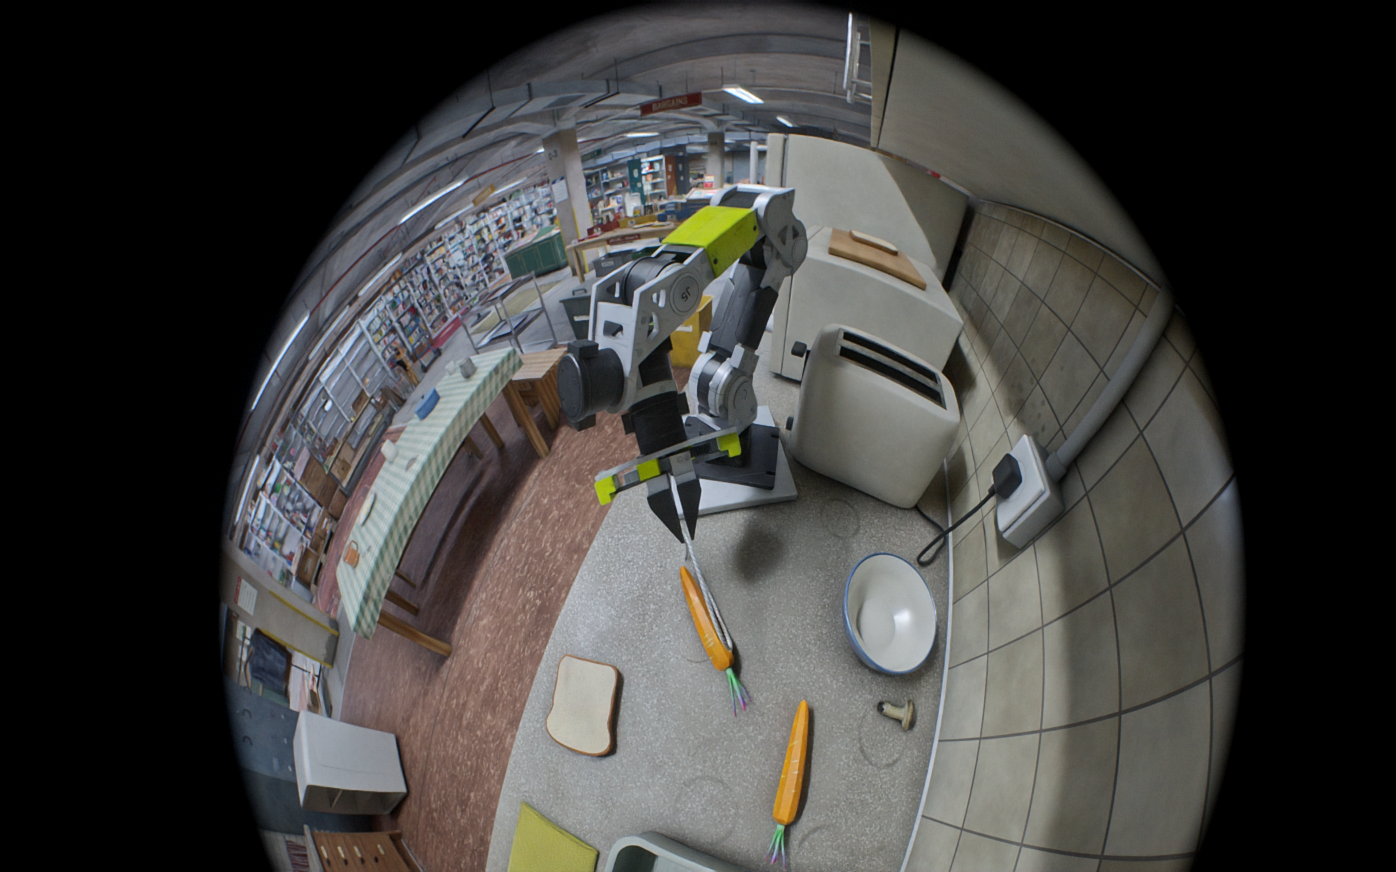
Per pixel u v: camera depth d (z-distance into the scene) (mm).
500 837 305
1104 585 122
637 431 279
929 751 358
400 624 889
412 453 849
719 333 321
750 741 371
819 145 297
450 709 1182
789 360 544
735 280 279
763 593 435
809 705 385
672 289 184
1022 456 226
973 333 395
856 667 401
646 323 192
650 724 376
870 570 406
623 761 360
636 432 282
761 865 318
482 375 988
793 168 388
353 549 618
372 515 744
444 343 3313
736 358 322
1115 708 88
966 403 445
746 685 394
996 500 281
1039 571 226
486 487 1673
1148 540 65
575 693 374
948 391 339
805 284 391
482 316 3261
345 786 438
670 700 387
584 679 380
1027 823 146
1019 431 273
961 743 301
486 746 1141
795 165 377
